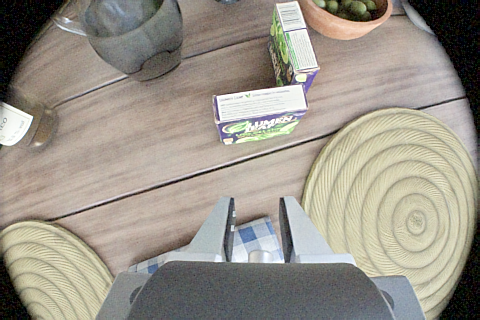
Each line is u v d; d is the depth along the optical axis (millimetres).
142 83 275
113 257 250
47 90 279
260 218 248
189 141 264
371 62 273
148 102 272
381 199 245
